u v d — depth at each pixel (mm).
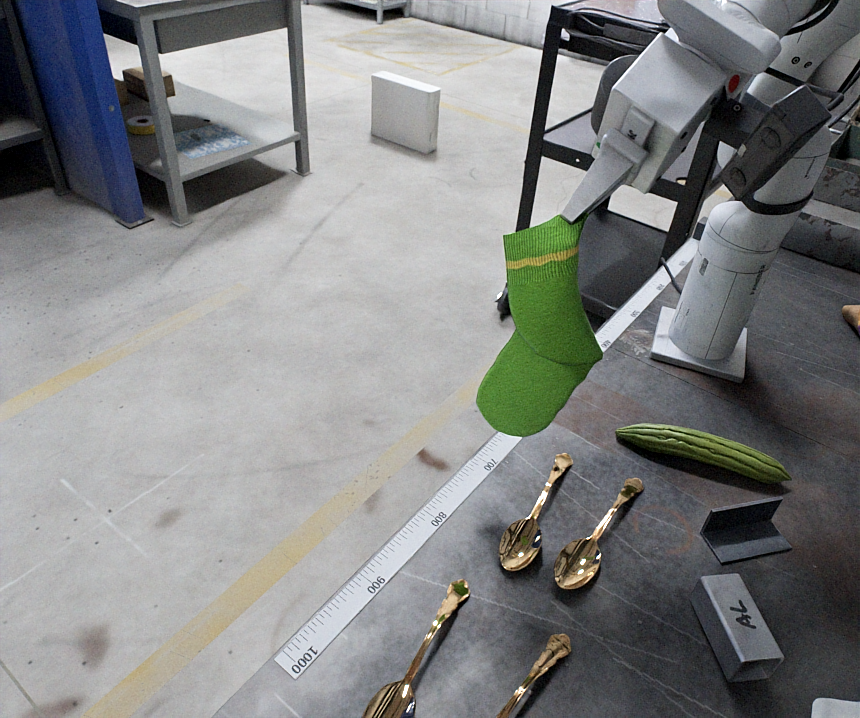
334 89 4416
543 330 543
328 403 2088
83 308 2397
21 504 1729
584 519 719
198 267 2649
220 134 3151
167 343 2271
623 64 506
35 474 1806
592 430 825
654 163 519
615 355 945
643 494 751
